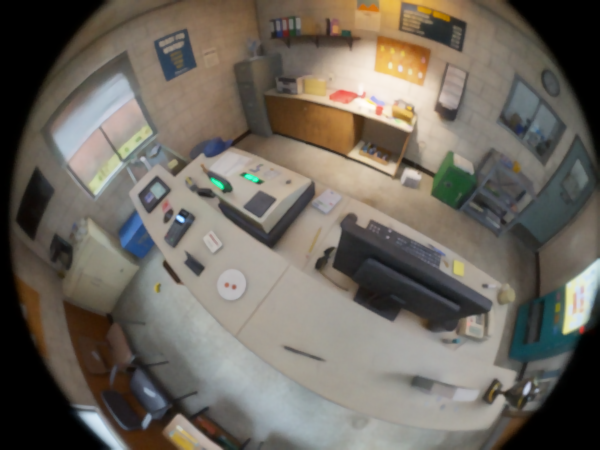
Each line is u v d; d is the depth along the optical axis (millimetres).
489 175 1324
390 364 407
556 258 773
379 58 1447
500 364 780
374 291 562
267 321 505
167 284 1606
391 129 2134
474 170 1607
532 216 1229
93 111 665
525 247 1498
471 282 681
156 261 1753
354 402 350
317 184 1058
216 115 2208
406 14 803
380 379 384
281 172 914
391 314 654
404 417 286
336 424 880
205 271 594
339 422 891
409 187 2172
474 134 1396
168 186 817
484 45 522
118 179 1355
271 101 2310
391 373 389
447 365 361
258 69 1919
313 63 1939
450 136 1655
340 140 2245
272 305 532
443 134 1705
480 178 1597
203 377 1111
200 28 1093
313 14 1272
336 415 938
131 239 1531
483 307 288
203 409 854
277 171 924
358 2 920
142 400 548
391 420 289
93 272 1012
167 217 734
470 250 1640
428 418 256
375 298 698
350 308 516
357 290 736
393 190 2150
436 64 1115
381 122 2144
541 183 896
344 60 1704
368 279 513
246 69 1868
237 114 2518
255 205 730
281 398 1053
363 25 1175
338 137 2225
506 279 1344
